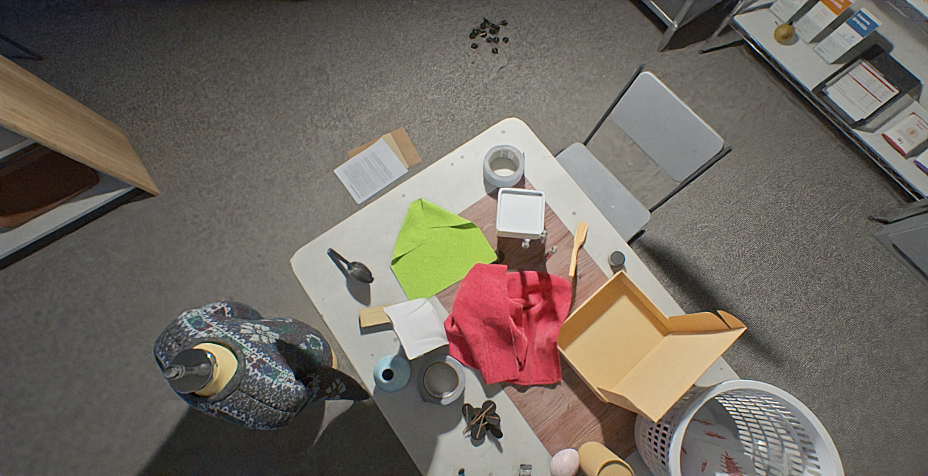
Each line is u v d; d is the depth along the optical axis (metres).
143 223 1.800
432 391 0.964
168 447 1.573
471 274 1.004
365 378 0.966
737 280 1.818
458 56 2.078
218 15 2.098
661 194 1.915
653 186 1.924
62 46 2.018
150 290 1.726
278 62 2.037
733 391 0.814
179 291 1.728
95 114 1.774
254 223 1.817
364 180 1.881
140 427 1.589
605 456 0.821
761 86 2.090
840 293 1.818
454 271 1.038
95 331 1.676
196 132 1.923
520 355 0.962
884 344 1.765
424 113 1.986
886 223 1.912
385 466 1.580
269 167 1.888
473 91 2.027
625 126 1.310
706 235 1.869
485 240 1.061
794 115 2.051
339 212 1.842
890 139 1.708
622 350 0.999
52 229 1.668
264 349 1.100
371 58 2.059
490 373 0.954
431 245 1.053
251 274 1.757
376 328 0.997
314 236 1.810
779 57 1.837
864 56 1.845
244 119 1.949
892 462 1.643
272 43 2.065
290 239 1.803
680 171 1.251
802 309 1.793
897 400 1.706
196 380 0.938
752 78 2.101
